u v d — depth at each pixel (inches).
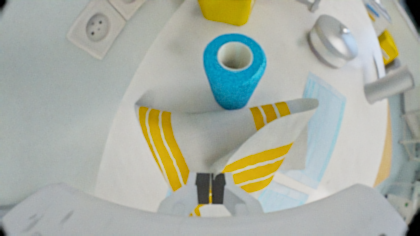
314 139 6.63
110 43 5.83
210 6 7.22
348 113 6.35
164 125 7.03
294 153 6.74
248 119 6.97
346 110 6.42
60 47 3.42
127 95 9.18
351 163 5.84
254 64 3.93
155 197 7.85
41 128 3.64
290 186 6.62
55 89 4.03
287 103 6.86
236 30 8.46
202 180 3.25
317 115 6.79
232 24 8.42
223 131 7.09
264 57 3.90
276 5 8.28
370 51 6.04
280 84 7.51
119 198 8.28
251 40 4.06
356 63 6.46
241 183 6.21
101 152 8.77
